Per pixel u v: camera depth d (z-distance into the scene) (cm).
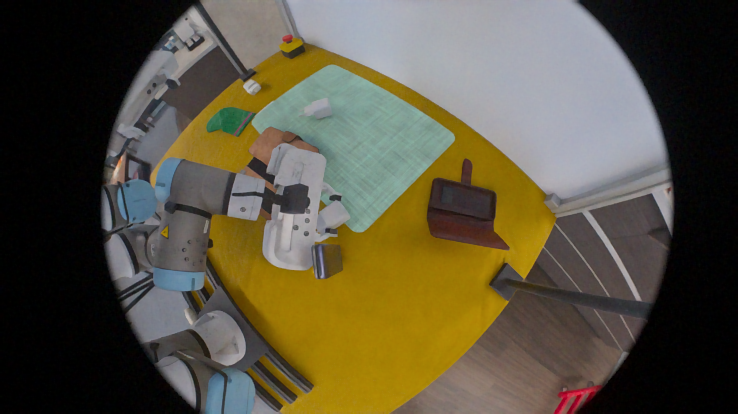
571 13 8.4
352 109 40.7
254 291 30.3
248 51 73.6
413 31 26.9
